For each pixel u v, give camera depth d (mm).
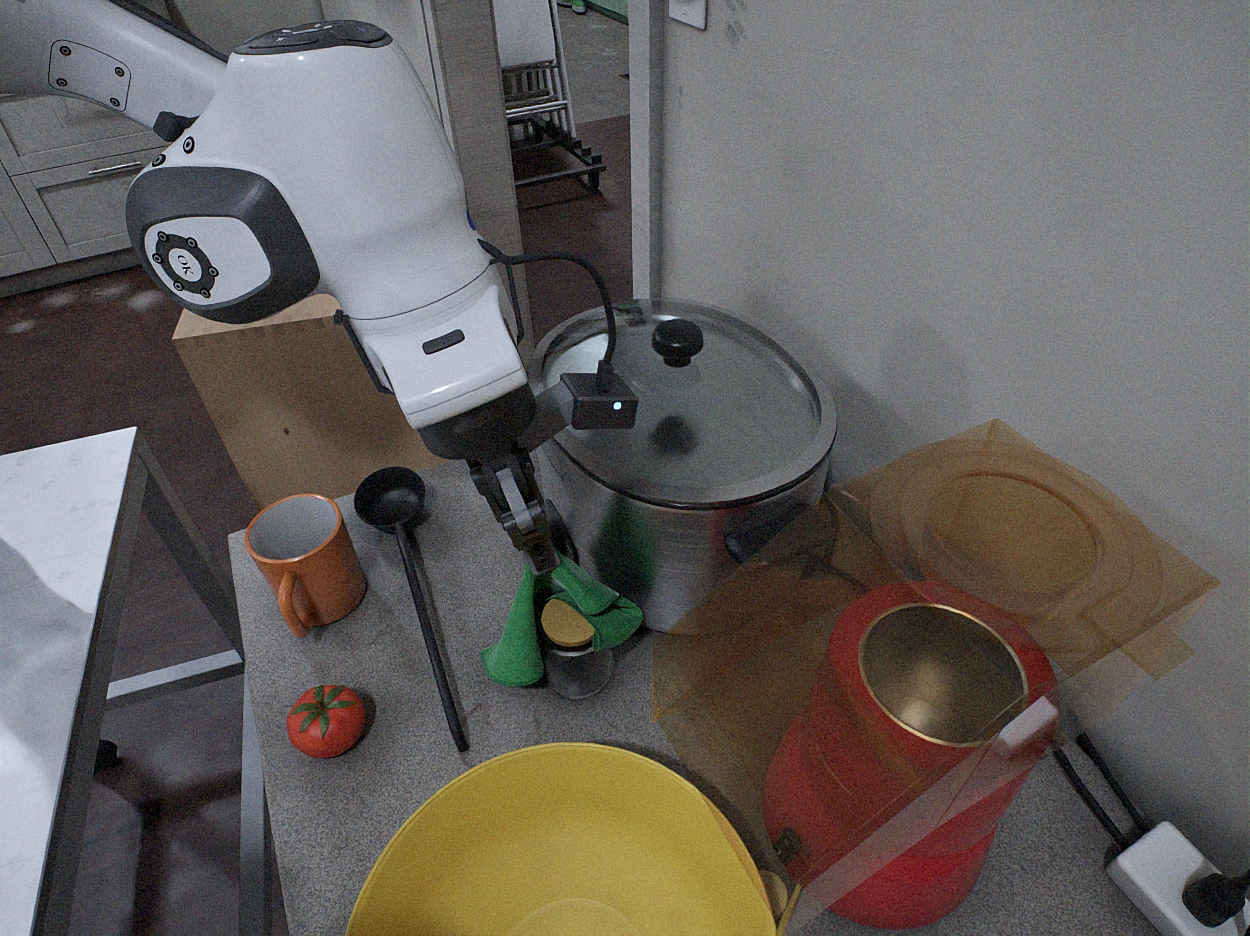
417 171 352
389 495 782
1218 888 434
